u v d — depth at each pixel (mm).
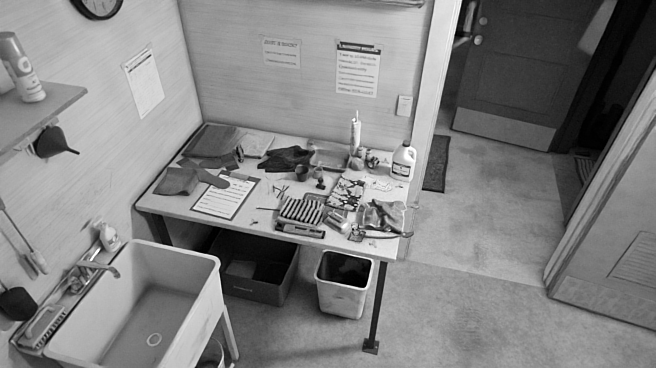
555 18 3227
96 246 1881
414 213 2690
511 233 3189
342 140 2461
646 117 1962
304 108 2383
